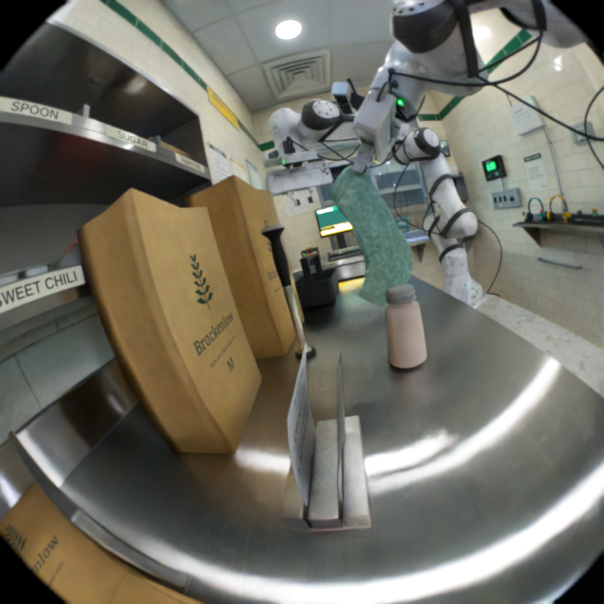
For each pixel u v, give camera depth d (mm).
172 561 80
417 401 222
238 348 302
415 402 221
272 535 113
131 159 257
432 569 60
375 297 378
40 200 179
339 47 1090
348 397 266
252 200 401
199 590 59
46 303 118
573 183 610
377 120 219
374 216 348
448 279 799
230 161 1180
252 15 628
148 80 239
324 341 441
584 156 437
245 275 393
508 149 1063
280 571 82
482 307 740
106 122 284
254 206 407
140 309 173
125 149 223
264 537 112
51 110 78
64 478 132
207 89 898
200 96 826
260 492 157
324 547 99
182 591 53
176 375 187
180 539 103
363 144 293
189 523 122
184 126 461
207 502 147
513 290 1554
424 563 67
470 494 101
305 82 1540
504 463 109
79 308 263
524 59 400
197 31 627
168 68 522
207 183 507
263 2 530
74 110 182
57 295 132
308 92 1754
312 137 571
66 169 171
